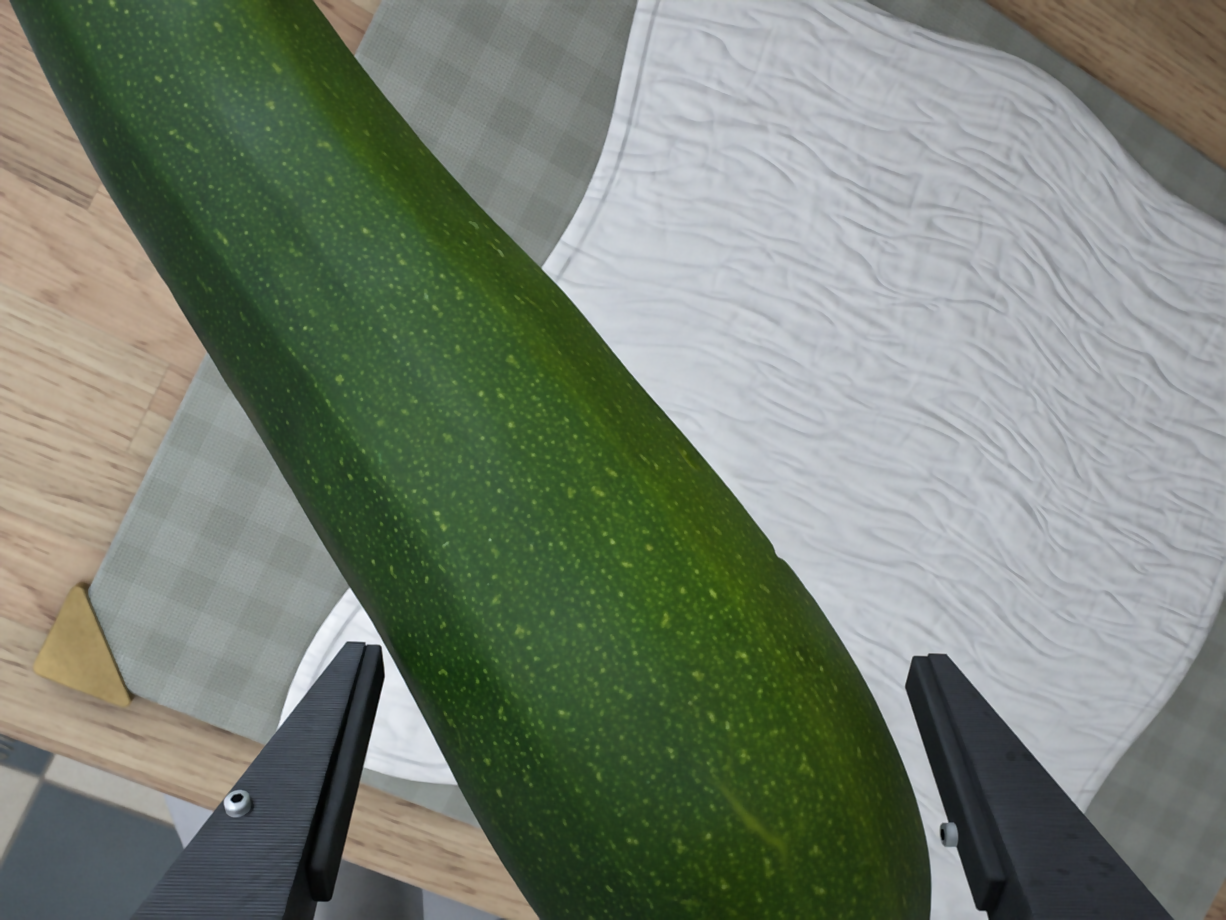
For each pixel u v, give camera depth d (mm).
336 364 122
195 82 126
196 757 468
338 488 125
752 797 112
